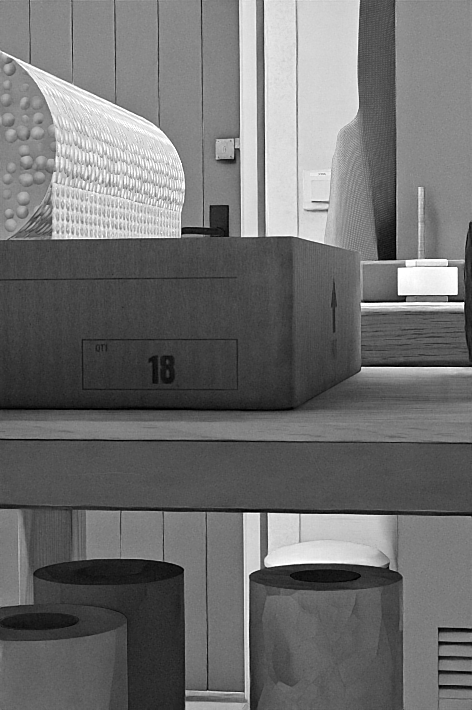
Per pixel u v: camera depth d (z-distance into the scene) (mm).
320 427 622
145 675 908
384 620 891
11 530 3552
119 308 687
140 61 3458
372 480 620
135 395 688
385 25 2940
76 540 1690
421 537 2803
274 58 3258
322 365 780
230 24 3421
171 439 633
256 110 3355
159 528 3494
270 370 677
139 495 636
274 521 3299
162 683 916
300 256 698
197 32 3434
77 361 692
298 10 3253
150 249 684
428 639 2809
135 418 646
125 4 3458
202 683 3492
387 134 2924
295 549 3111
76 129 1248
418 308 1075
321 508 624
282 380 677
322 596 878
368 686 885
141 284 685
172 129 3452
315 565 959
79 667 765
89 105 1337
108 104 1459
